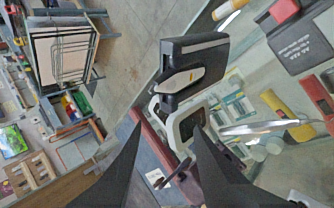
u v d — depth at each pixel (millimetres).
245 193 90
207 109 301
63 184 968
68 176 1002
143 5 1528
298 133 405
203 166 131
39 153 2962
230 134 271
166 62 174
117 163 99
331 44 151
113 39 2067
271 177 1261
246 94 748
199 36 195
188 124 265
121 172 94
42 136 3189
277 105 424
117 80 2365
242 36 1051
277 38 177
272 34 190
